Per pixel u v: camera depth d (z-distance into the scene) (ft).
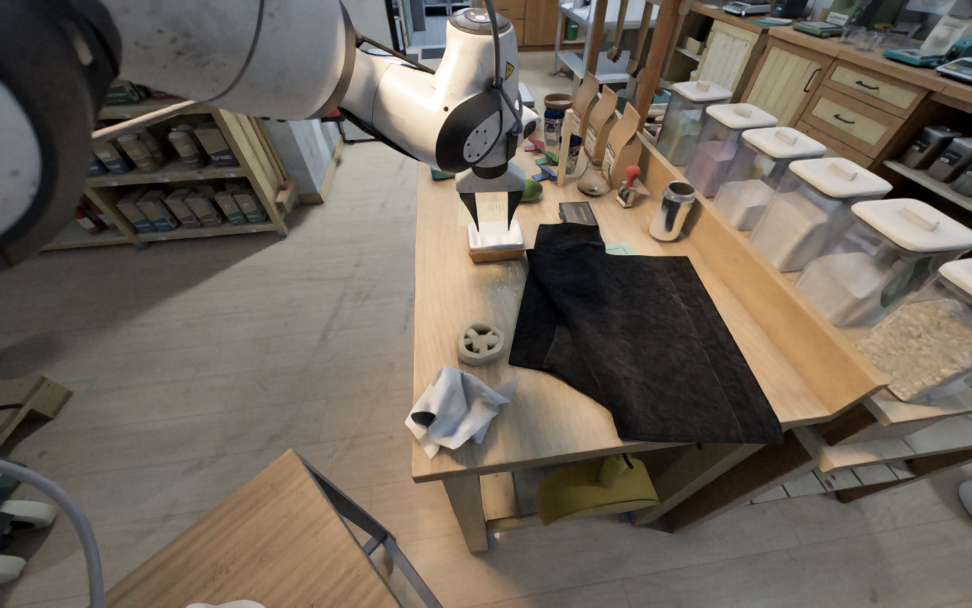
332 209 8.217
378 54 1.350
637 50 3.860
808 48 7.521
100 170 6.201
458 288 2.377
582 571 3.648
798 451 2.218
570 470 2.247
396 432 4.651
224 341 5.681
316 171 8.236
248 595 1.564
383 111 1.336
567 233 2.723
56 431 4.706
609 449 1.671
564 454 1.643
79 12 0.396
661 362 1.953
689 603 3.471
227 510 1.789
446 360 1.993
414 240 7.400
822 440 1.996
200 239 7.497
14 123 0.320
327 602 1.545
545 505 2.284
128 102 5.540
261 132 7.000
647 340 2.054
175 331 5.829
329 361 5.405
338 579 1.598
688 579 3.596
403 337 5.699
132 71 0.552
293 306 6.177
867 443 1.982
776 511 3.995
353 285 6.515
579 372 1.887
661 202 2.528
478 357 1.898
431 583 3.595
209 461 4.426
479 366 1.950
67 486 4.247
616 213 2.952
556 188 3.231
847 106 6.913
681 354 1.987
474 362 1.916
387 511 4.034
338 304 6.199
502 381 1.900
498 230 2.627
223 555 1.663
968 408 1.685
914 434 2.014
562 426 1.730
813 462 2.190
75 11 0.390
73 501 0.782
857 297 1.837
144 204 6.710
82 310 6.164
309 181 8.003
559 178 3.189
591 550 3.768
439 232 2.800
